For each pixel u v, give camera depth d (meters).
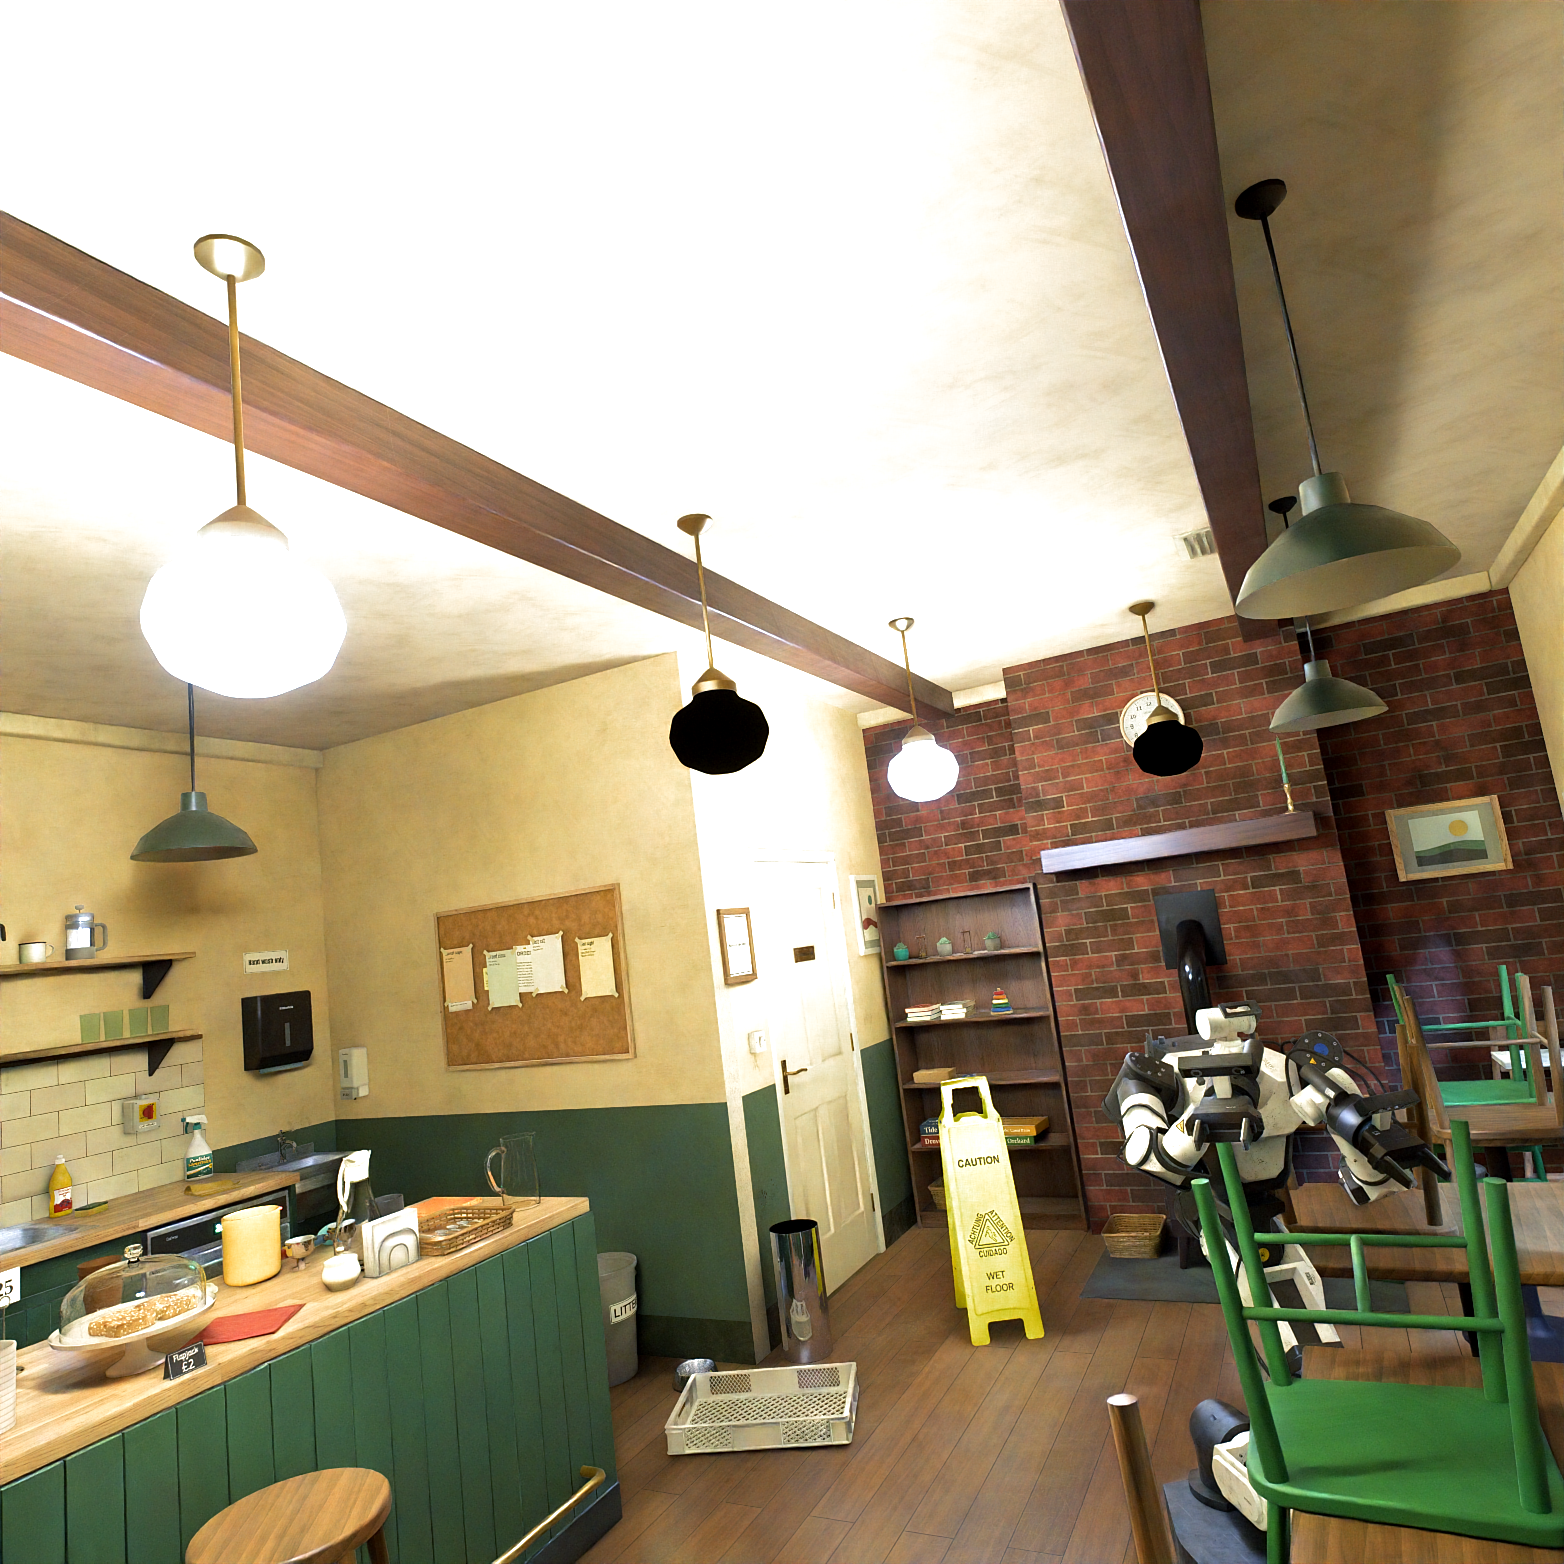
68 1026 4.132
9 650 3.437
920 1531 2.747
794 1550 2.732
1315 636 5.061
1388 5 1.540
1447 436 3.149
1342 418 2.932
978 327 2.251
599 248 1.853
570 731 4.621
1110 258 2.066
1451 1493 1.379
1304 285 2.246
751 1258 4.062
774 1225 4.140
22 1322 3.329
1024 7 1.466
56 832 4.221
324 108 1.489
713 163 1.686
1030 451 2.894
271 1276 2.653
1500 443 3.254
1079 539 3.646
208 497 2.577
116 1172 4.187
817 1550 2.719
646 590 3.193
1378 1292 3.904
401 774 5.098
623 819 4.448
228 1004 4.746
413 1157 4.867
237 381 1.717
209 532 1.616
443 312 1.977
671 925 4.292
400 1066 4.951
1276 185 1.890
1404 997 3.284
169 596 1.520
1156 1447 3.017
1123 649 5.145
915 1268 4.839
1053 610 4.484
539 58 1.451
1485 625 4.737
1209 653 4.956
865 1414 3.447
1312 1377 1.805
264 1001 4.766
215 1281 2.700
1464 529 4.072
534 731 4.719
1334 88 1.690
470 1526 2.525
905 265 2.008
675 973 4.265
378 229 1.740
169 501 2.573
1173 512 3.498
